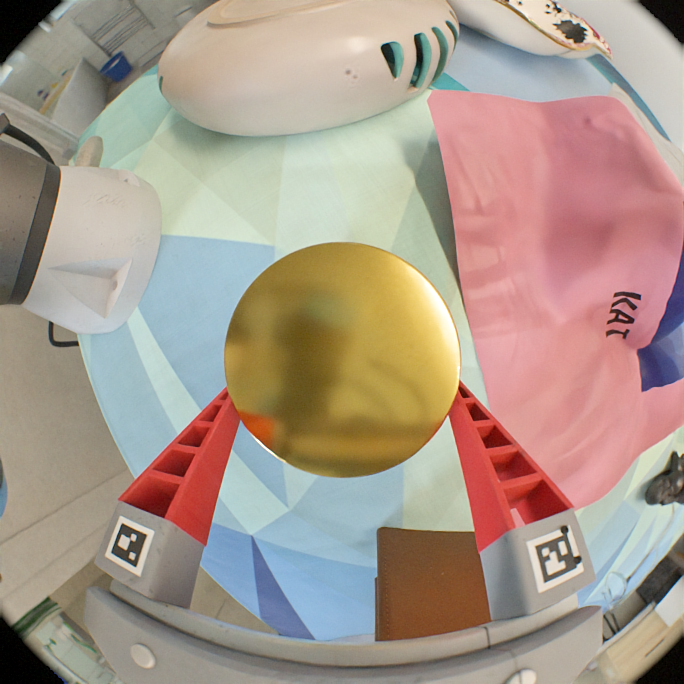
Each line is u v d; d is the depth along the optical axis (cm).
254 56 6.9
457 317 13.6
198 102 8.8
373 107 11.1
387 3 5.8
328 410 8.4
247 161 13.9
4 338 30.1
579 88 11.3
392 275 8.1
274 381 8.4
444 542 12.9
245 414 8.6
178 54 6.9
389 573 10.2
